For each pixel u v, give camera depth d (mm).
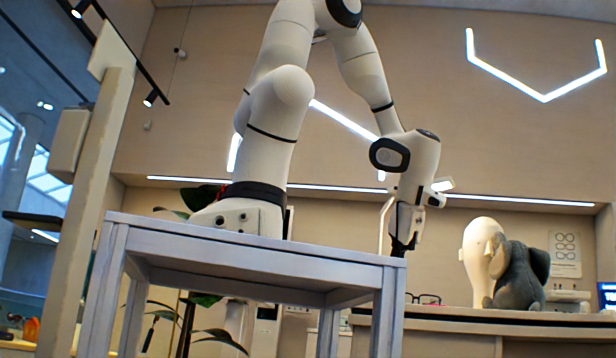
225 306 4359
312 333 3743
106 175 1317
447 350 1092
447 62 4482
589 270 4015
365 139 4323
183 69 4855
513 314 1079
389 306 764
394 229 1338
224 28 4964
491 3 4524
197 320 4348
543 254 1239
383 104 1351
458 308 1102
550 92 4241
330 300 1087
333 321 1119
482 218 1520
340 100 4489
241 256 745
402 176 1280
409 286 4204
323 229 4482
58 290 1152
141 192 4862
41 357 1099
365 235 4410
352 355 1118
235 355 3031
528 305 1156
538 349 1170
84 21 3936
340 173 4246
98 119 1308
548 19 4511
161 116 4697
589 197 3870
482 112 4263
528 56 4396
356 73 1246
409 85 4449
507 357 1175
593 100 4158
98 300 689
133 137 4661
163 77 4856
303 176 4282
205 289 1087
